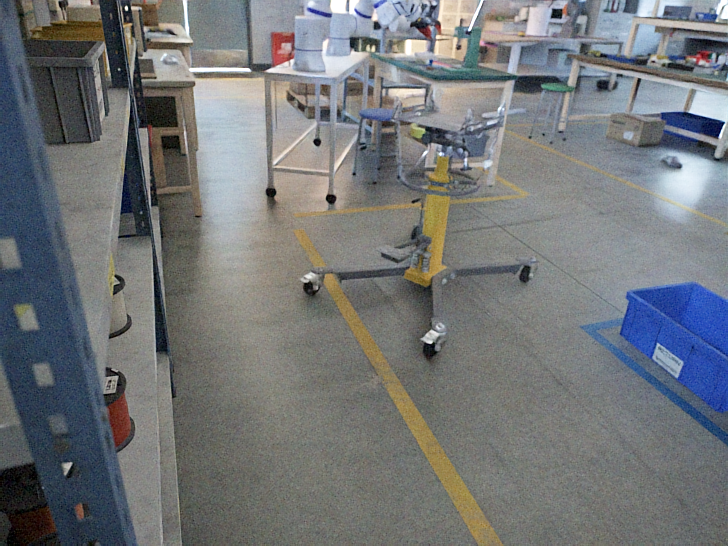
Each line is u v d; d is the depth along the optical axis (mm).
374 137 4430
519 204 3523
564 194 3751
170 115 4127
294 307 2260
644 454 1623
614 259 2844
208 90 6560
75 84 830
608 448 1638
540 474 1535
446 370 1935
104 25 1244
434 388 1844
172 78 2723
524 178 4034
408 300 2359
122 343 1060
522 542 1340
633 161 4629
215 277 2453
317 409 1723
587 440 1663
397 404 1763
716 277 2716
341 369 1910
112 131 943
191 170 2921
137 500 745
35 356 307
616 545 1346
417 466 1538
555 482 1512
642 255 2908
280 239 2852
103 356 424
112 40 1342
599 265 2770
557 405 1799
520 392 1848
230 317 2168
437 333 1967
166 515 1177
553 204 3557
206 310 2205
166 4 7464
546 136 5300
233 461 1520
